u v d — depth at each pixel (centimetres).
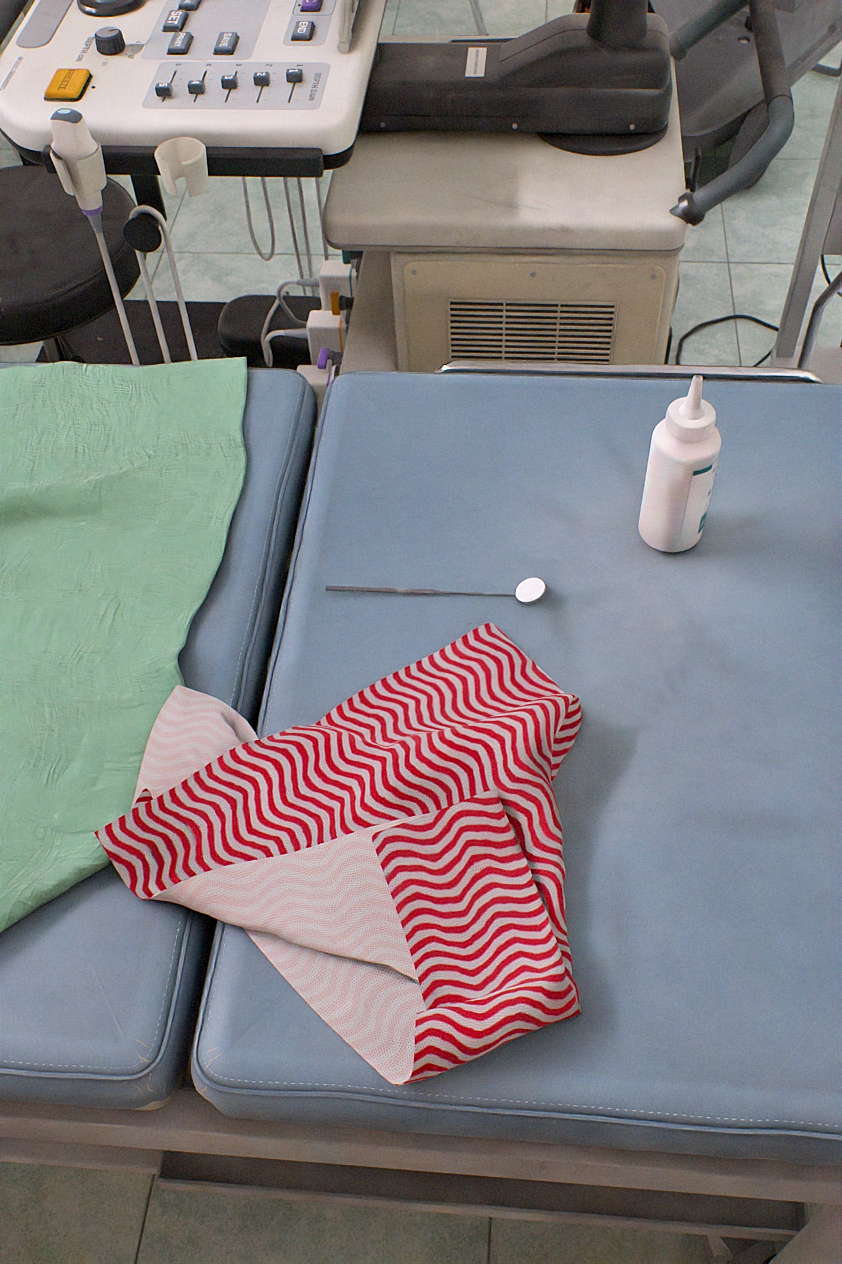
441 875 82.9
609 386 116.5
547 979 76.4
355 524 106.4
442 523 105.8
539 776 85.6
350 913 81.5
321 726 91.8
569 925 82.1
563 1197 116.5
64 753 91.6
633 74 137.1
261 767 88.5
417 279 143.0
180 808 87.1
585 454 110.5
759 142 129.1
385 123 143.8
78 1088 78.2
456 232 137.2
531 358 150.9
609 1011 78.3
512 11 317.3
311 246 254.6
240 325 200.8
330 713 93.5
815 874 83.8
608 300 143.1
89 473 110.7
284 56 131.4
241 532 106.3
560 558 102.6
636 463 109.5
